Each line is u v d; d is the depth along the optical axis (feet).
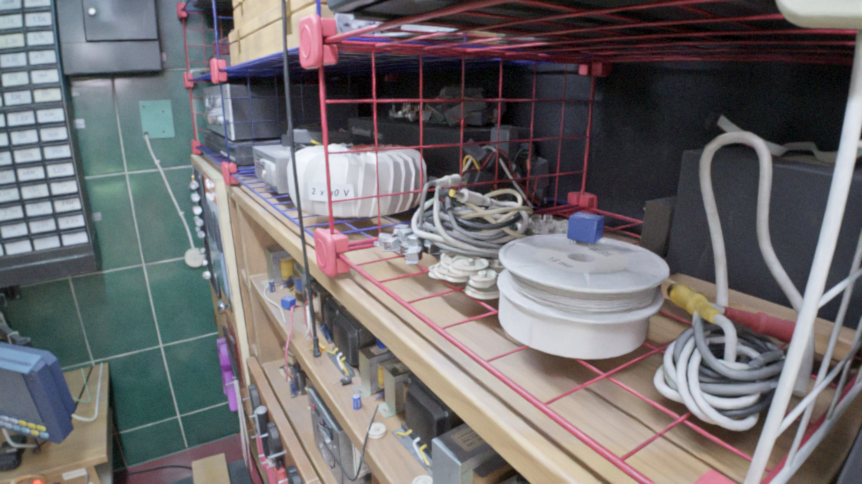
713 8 0.724
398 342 1.119
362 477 2.170
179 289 4.592
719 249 0.839
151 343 4.574
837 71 1.180
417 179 1.830
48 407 2.520
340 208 1.710
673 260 1.230
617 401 0.870
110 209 4.056
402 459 1.501
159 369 4.686
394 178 1.715
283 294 2.699
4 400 2.558
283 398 2.793
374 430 1.611
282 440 2.544
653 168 1.750
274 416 2.657
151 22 3.411
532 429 0.798
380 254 1.653
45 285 3.904
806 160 1.049
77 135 3.748
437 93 2.864
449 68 2.608
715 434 0.773
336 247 1.372
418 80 3.018
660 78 1.655
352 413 1.721
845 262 0.878
